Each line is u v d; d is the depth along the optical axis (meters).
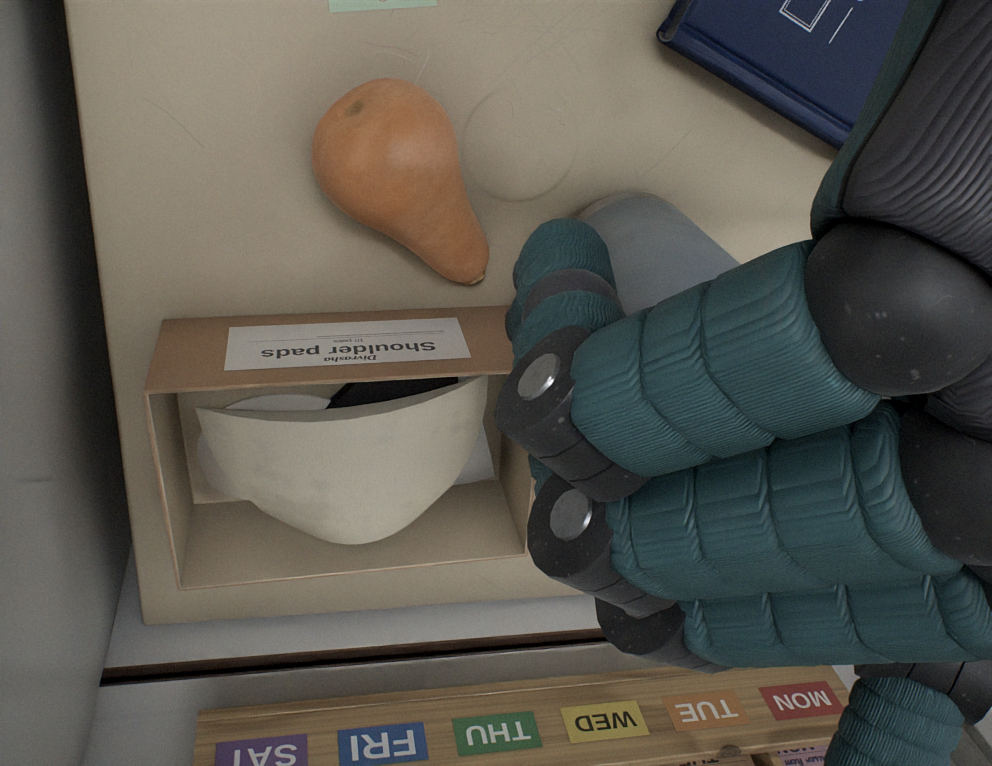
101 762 0.488
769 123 0.482
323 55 0.418
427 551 0.501
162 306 0.464
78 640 0.476
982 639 0.087
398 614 0.608
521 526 0.508
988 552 0.073
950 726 0.127
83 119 0.411
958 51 0.064
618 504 0.097
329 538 0.486
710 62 0.434
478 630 0.603
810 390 0.070
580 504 0.102
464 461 0.494
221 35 0.405
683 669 0.538
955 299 0.062
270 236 0.457
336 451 0.444
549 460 0.090
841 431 0.081
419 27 0.420
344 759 0.459
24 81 0.391
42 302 0.415
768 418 0.074
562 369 0.088
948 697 0.127
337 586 0.585
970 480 0.071
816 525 0.080
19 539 0.376
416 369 0.434
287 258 0.465
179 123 0.420
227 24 0.403
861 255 0.065
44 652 0.412
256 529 0.509
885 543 0.077
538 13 0.428
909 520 0.075
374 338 0.460
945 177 0.061
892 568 0.080
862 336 0.064
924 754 0.126
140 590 0.554
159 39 0.400
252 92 0.420
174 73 0.409
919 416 0.076
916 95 0.065
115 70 0.403
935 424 0.075
